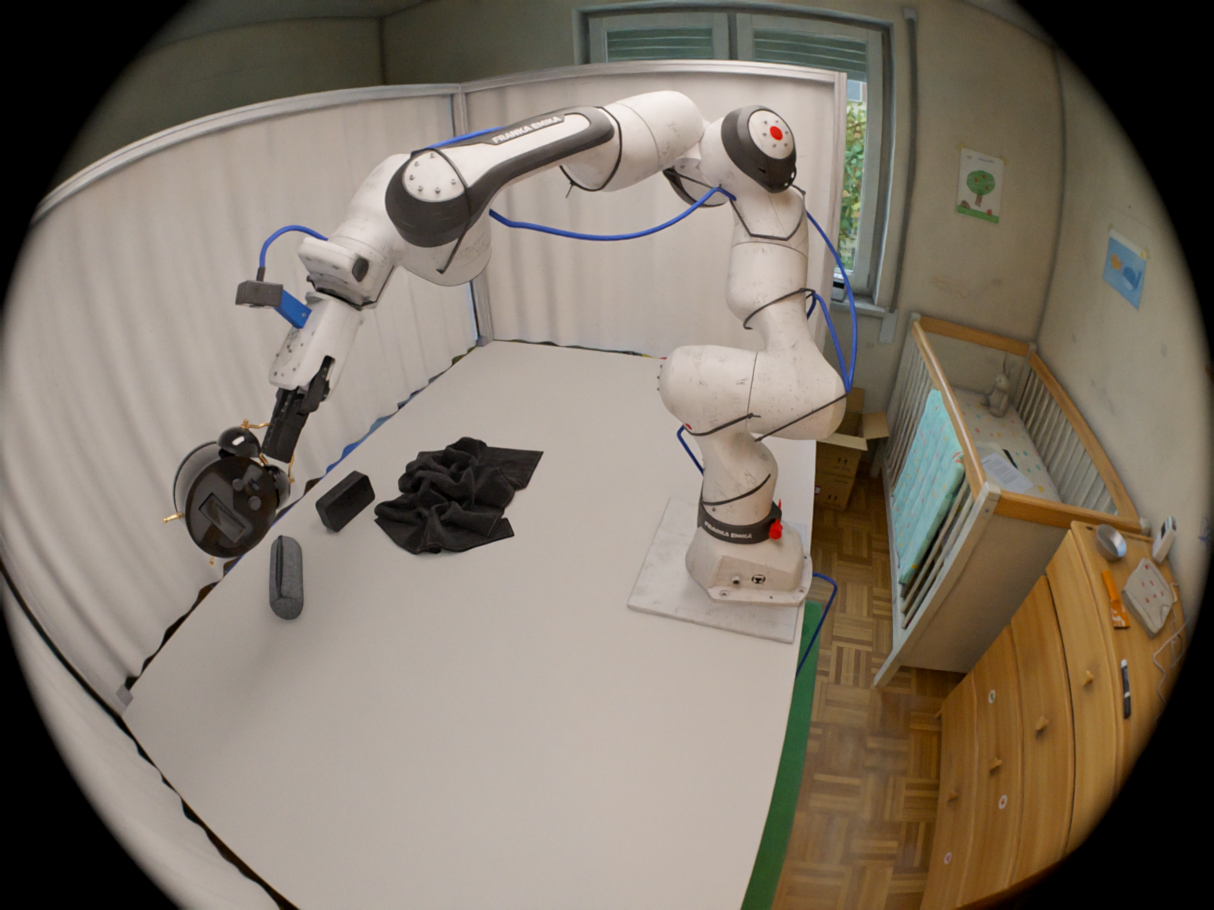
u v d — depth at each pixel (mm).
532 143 438
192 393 757
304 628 777
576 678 716
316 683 690
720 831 512
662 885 459
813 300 663
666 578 852
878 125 1578
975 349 1826
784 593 797
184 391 743
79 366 500
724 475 707
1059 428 1454
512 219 1447
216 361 806
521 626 795
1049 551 971
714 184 611
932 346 1911
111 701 530
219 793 496
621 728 646
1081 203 1130
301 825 490
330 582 867
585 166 499
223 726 596
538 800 561
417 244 442
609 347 1602
